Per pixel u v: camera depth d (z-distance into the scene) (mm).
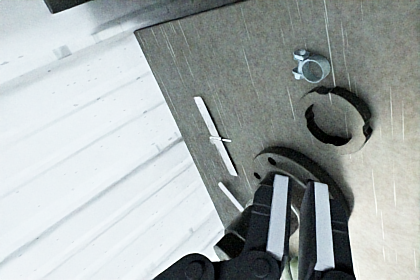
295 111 264
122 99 518
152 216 603
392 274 308
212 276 79
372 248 309
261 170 362
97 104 493
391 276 311
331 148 256
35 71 417
